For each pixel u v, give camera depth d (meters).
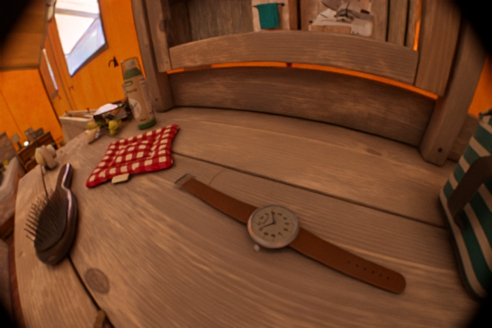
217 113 0.355
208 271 0.116
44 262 0.094
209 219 0.153
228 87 0.331
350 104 0.241
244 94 0.325
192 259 0.124
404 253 0.101
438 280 0.072
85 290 0.095
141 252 0.128
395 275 0.087
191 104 0.403
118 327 0.077
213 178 0.196
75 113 0.972
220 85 0.336
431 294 0.068
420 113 0.181
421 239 0.104
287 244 0.120
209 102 0.375
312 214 0.147
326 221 0.140
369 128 0.245
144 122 0.327
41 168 0.291
